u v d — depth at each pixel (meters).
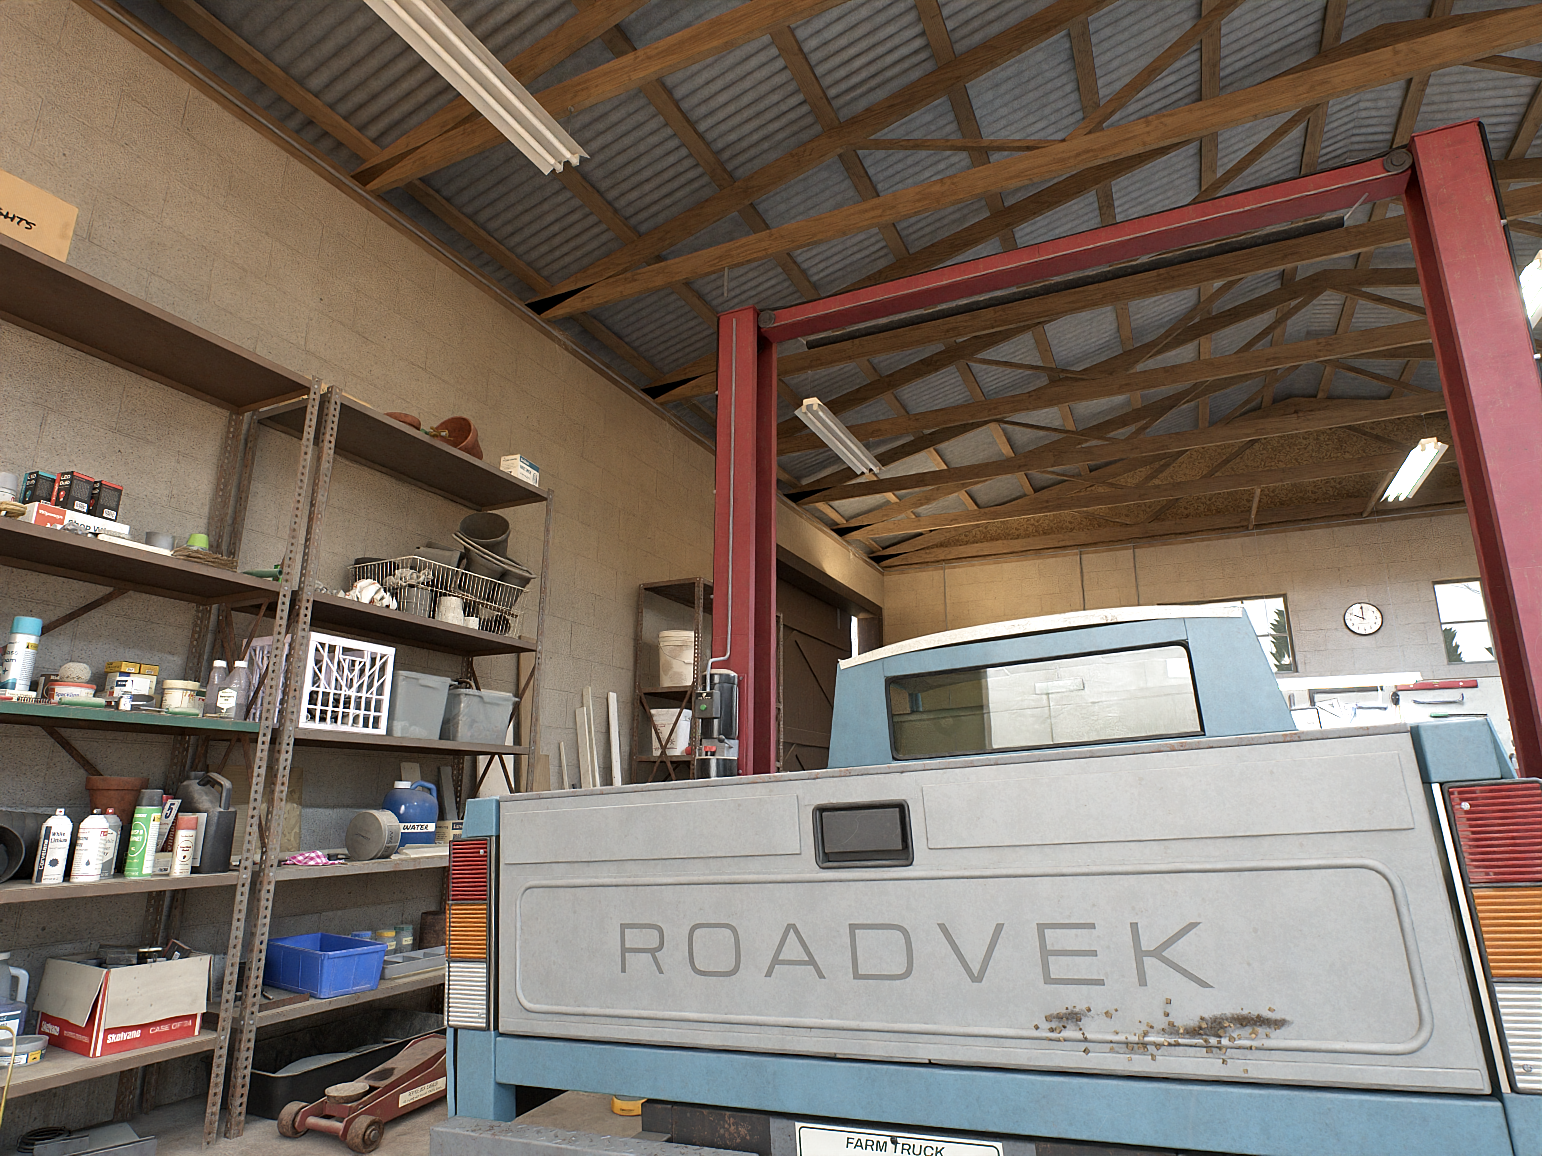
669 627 5.883
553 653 4.765
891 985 1.217
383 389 3.885
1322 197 3.497
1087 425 8.481
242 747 3.133
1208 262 4.615
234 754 3.102
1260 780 1.067
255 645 3.036
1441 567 7.967
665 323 5.638
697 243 5.032
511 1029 1.473
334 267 3.707
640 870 1.429
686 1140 1.332
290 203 3.539
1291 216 3.615
